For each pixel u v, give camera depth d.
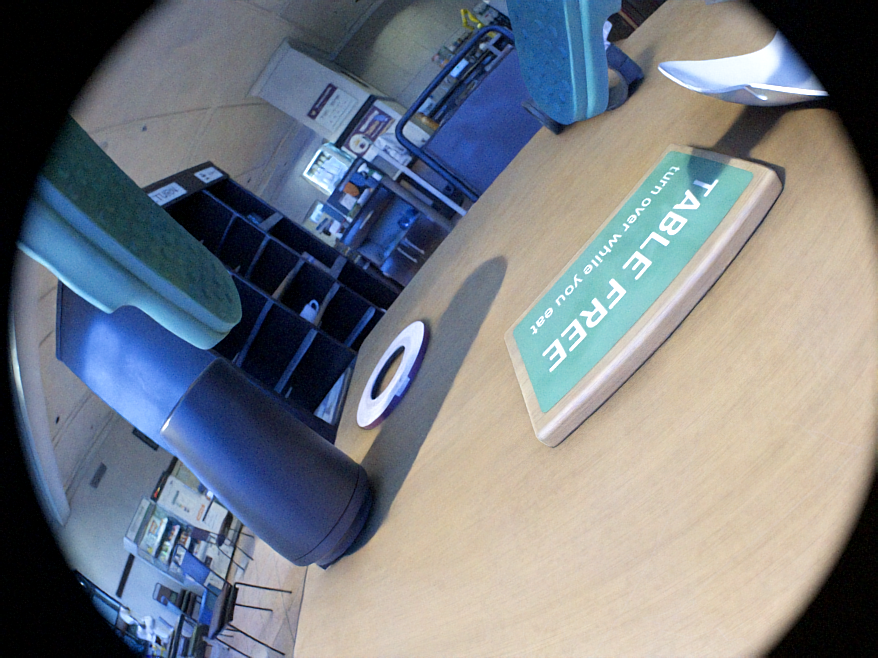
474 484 0.176
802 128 0.096
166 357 0.839
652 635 0.070
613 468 0.118
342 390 1.169
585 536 0.111
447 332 0.311
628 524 0.101
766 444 0.076
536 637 0.098
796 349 0.079
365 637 0.165
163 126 2.836
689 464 0.095
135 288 0.053
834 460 0.055
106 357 0.835
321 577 0.250
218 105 3.692
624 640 0.076
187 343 0.820
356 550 0.232
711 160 0.130
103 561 3.577
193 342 0.071
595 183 0.237
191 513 5.067
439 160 0.804
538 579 0.114
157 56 1.915
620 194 0.204
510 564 0.129
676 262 0.125
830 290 0.073
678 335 0.124
